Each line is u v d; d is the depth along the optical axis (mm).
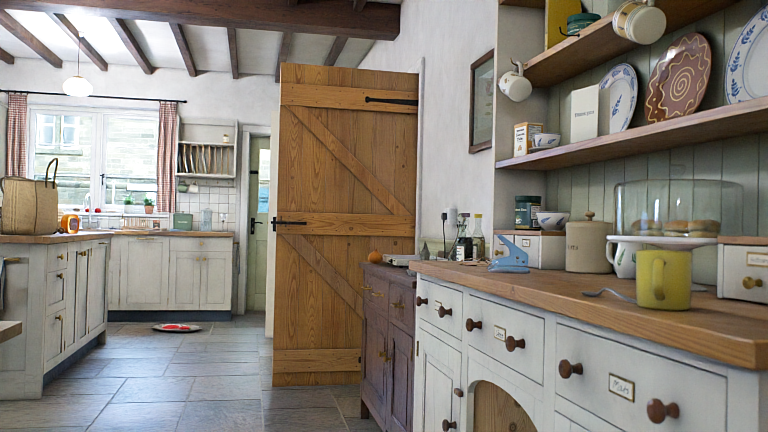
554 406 1239
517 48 2332
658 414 870
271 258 5902
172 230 6725
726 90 1407
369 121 4269
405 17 4833
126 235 6602
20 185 3750
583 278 1613
